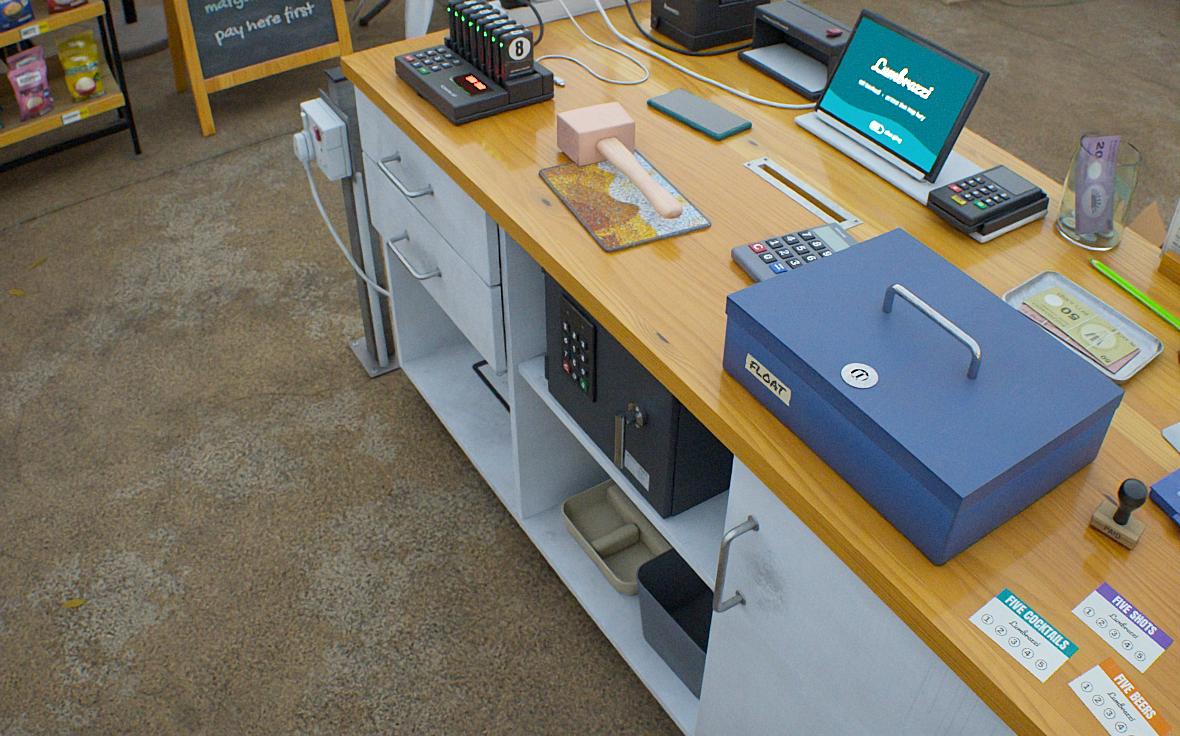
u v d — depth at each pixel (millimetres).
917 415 930
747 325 1053
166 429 2147
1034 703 799
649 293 1229
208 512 1971
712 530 1374
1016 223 1338
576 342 1414
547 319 1487
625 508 1825
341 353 2341
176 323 2428
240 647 1732
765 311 1047
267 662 1711
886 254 1126
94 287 2547
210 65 3083
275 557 1890
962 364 985
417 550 1911
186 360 2322
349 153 1937
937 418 927
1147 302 1213
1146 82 3594
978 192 1336
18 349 2354
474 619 1794
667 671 1611
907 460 902
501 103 1566
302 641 1748
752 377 1077
